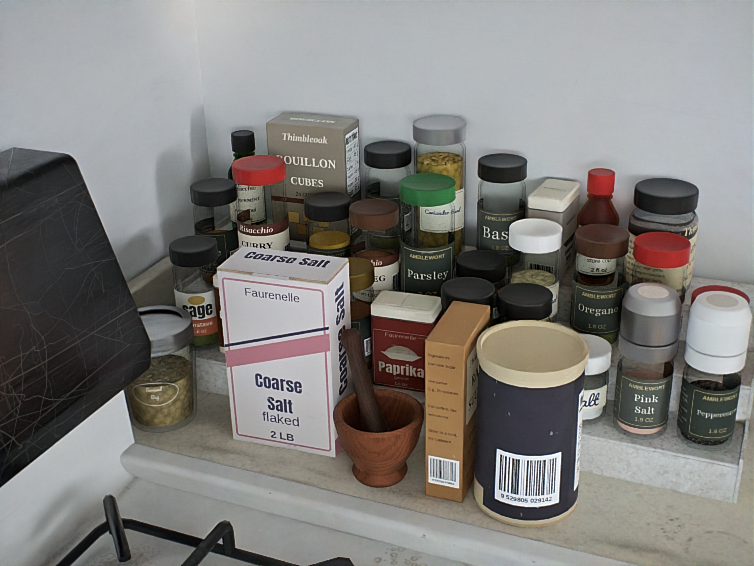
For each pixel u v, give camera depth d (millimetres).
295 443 884
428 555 776
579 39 899
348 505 802
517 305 822
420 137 932
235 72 1053
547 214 907
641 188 883
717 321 759
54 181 763
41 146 860
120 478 869
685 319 893
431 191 880
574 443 768
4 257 711
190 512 832
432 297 891
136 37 959
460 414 779
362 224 919
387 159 960
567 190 922
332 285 817
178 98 1039
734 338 762
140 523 800
